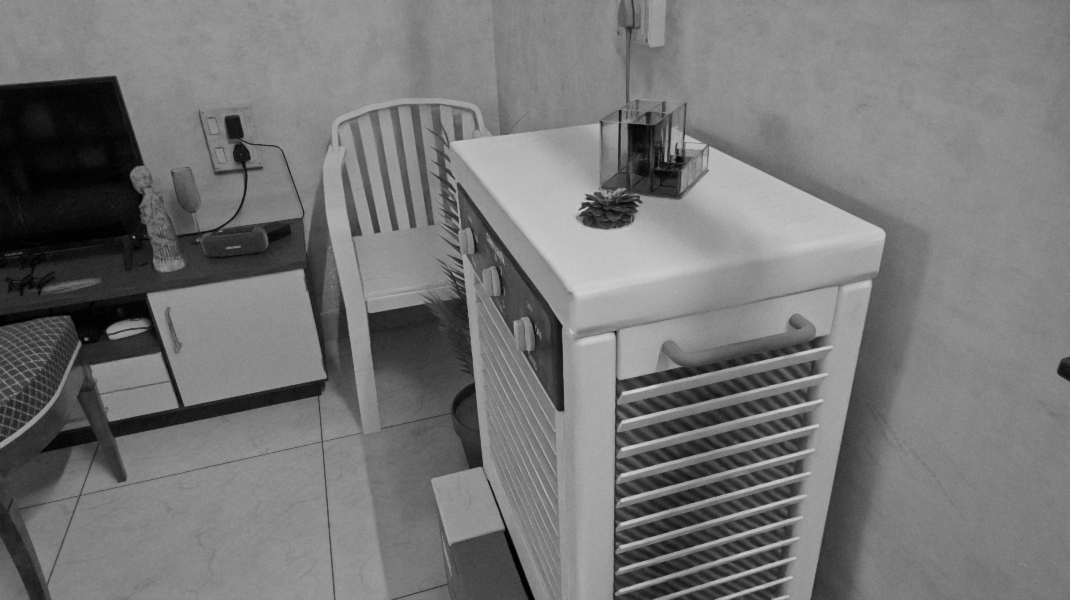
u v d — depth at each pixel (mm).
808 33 859
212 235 1963
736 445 766
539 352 761
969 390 726
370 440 2013
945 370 751
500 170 934
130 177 1834
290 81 2127
